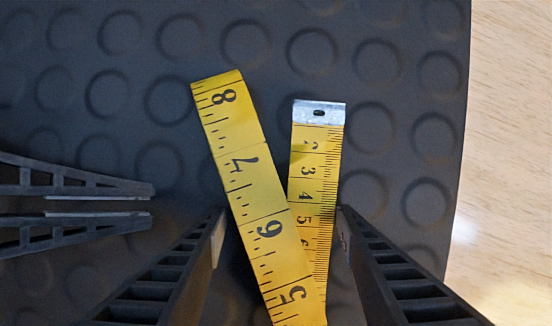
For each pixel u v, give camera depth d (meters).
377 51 0.173
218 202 0.172
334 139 0.158
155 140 0.172
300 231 0.167
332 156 0.160
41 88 0.172
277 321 0.147
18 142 0.172
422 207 0.173
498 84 0.177
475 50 0.178
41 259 0.172
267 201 0.148
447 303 0.086
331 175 0.162
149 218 0.127
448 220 0.173
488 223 0.177
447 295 0.090
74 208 0.172
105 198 0.119
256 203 0.148
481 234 0.177
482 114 0.177
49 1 0.173
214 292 0.172
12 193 0.101
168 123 0.172
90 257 0.172
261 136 0.150
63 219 0.110
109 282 0.172
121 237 0.172
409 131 0.173
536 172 0.177
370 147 0.173
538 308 0.177
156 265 0.108
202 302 0.116
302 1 0.173
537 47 0.178
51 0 0.173
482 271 0.177
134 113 0.172
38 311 0.171
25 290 0.171
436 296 0.094
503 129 0.177
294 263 0.147
